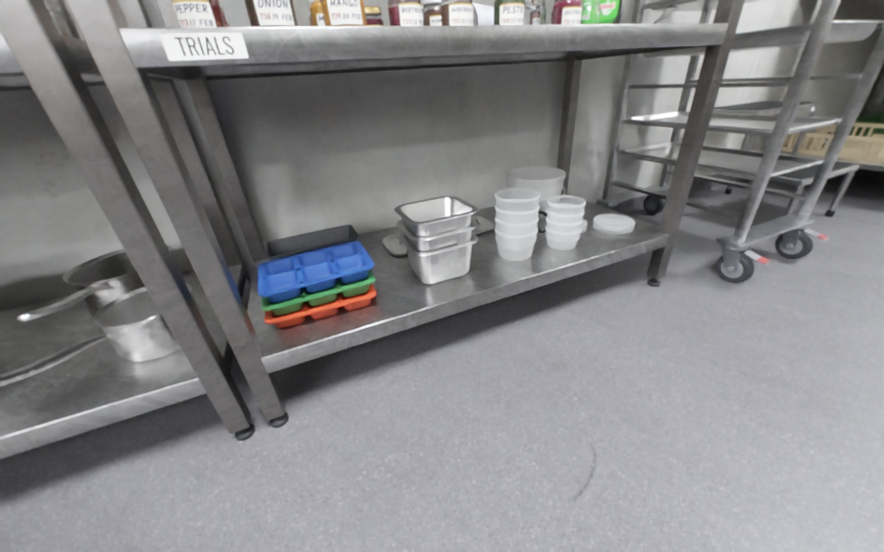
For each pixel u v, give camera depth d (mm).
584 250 960
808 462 604
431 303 775
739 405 712
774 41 898
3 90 704
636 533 527
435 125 1145
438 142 1174
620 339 908
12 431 535
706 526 529
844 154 1623
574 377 804
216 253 541
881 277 1085
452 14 641
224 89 883
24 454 712
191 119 881
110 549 550
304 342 682
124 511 600
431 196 1249
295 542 543
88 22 386
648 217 1636
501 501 578
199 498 612
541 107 1279
